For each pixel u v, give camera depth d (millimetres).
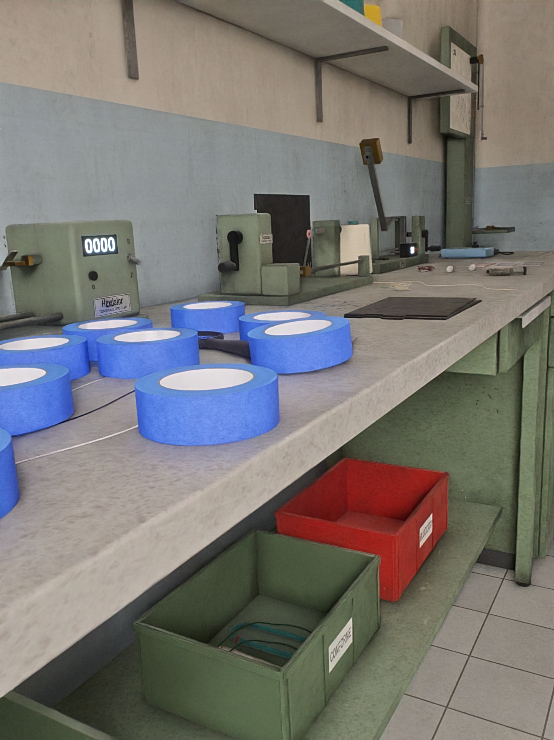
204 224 1565
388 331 964
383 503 1886
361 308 1177
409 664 1284
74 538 360
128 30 1289
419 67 2157
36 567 330
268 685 1041
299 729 1086
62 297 950
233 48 1613
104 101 1263
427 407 2032
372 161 2009
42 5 1125
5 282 1103
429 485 1804
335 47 1858
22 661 304
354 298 1380
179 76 1447
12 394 538
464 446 2001
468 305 1175
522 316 1387
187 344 754
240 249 1325
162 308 1360
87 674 1337
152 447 503
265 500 488
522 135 3508
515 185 3579
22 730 795
